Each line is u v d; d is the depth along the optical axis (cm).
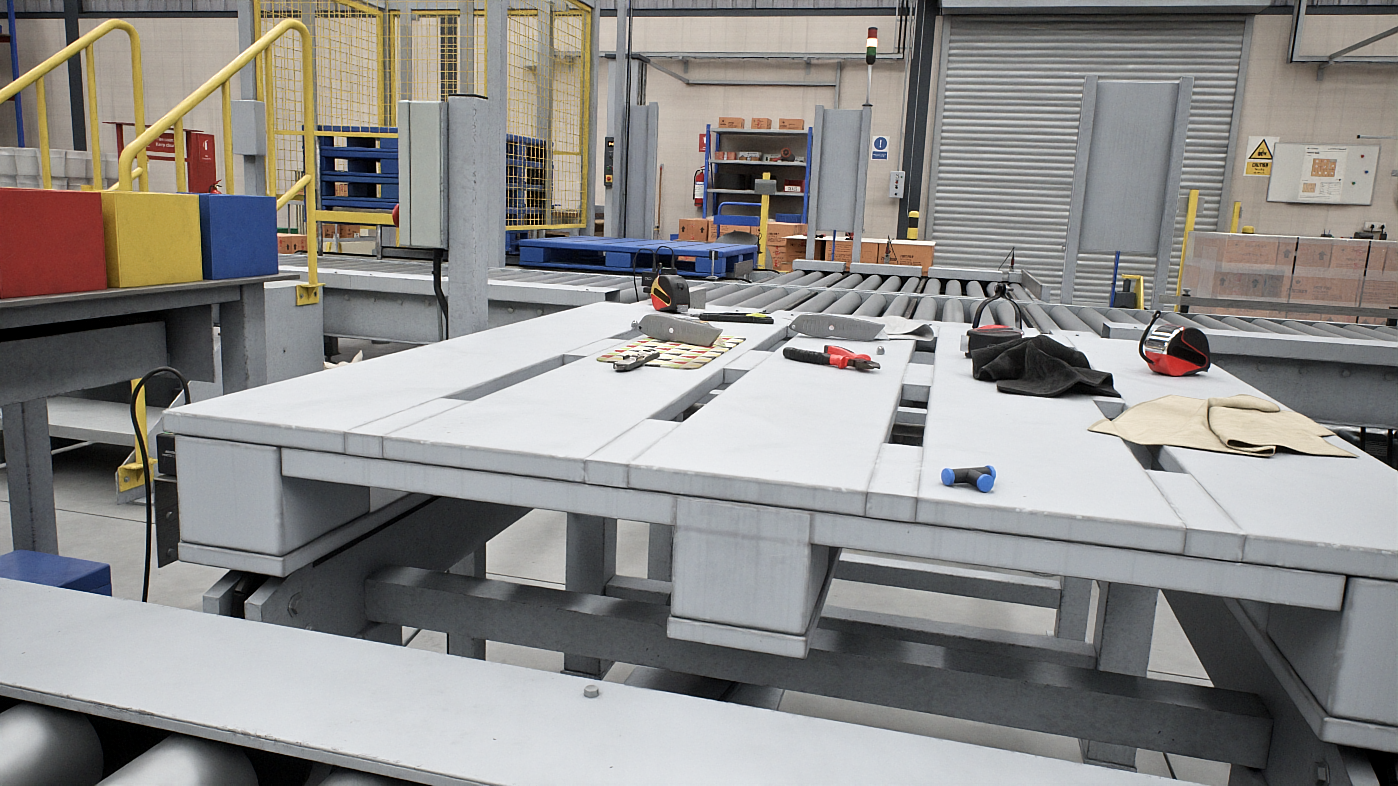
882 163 1150.5
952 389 122.0
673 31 1187.2
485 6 515.9
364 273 393.8
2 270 113.3
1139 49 1056.8
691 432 93.0
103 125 1419.1
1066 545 73.2
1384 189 1025.7
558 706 73.9
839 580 265.9
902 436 439.6
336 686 75.4
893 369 135.4
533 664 210.6
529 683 77.2
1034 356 123.7
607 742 69.3
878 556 285.7
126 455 354.8
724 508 79.5
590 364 128.4
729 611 80.9
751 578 79.9
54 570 162.8
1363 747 70.1
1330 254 594.9
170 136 1007.6
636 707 74.2
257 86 558.3
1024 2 1038.2
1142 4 1010.3
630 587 190.8
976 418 105.2
